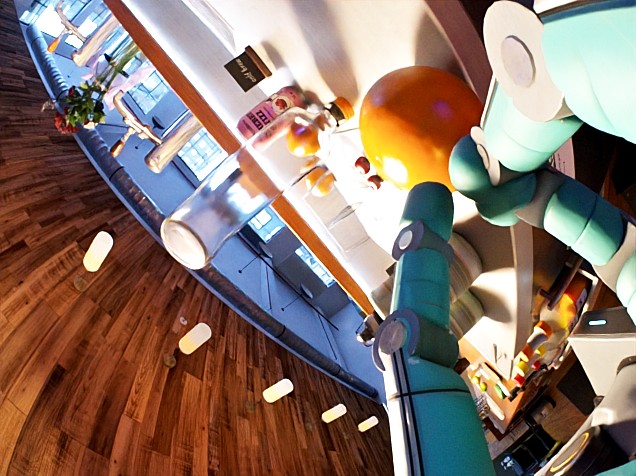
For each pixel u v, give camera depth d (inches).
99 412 25.02
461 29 3.15
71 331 30.54
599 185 10.95
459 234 9.12
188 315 77.71
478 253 8.53
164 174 197.86
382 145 4.04
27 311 20.68
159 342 56.27
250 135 13.12
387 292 9.28
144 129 18.59
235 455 46.39
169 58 16.39
